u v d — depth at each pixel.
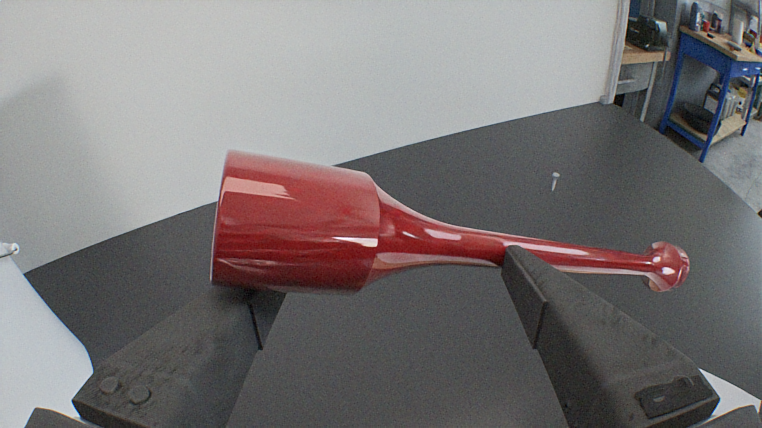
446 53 0.583
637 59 1.062
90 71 0.386
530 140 0.659
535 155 0.621
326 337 0.394
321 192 0.078
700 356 0.299
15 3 0.242
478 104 0.673
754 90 1.915
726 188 0.506
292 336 0.398
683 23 1.724
